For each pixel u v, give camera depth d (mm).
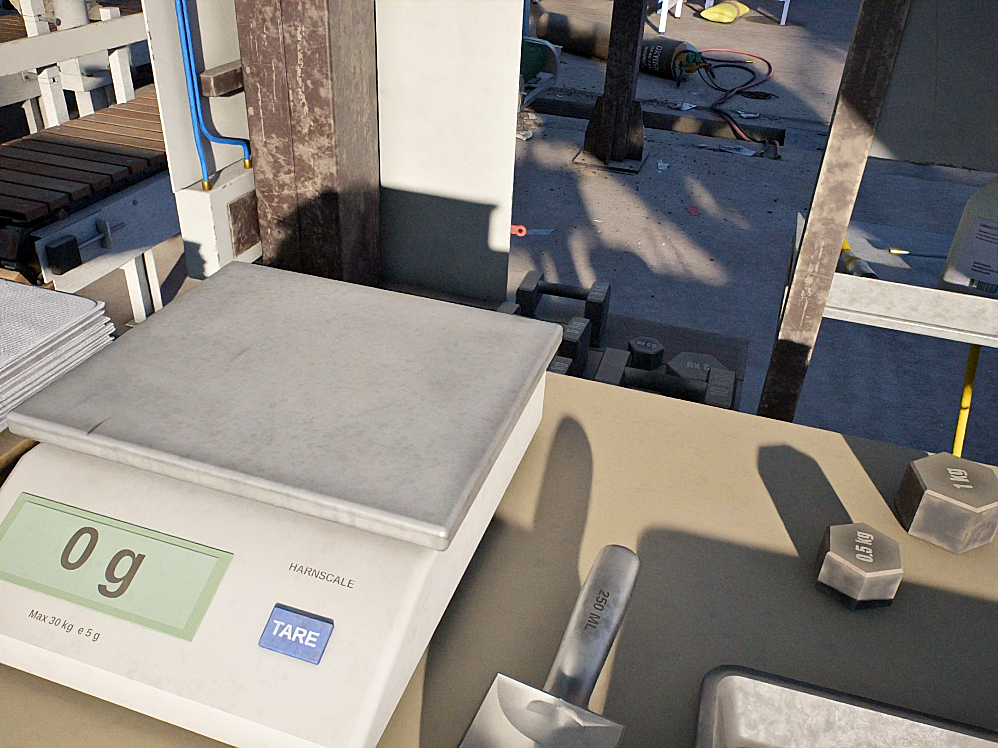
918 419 2279
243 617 462
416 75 1352
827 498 666
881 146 831
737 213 3533
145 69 5185
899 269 1026
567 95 5097
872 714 454
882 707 456
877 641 546
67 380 562
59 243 2072
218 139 1253
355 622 454
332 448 513
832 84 5667
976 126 796
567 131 4439
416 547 480
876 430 2226
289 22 1182
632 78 3795
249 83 1249
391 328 642
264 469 493
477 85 1329
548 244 3166
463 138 1380
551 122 4561
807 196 3753
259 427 528
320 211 1321
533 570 585
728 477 683
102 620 469
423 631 488
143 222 2393
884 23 775
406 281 1554
